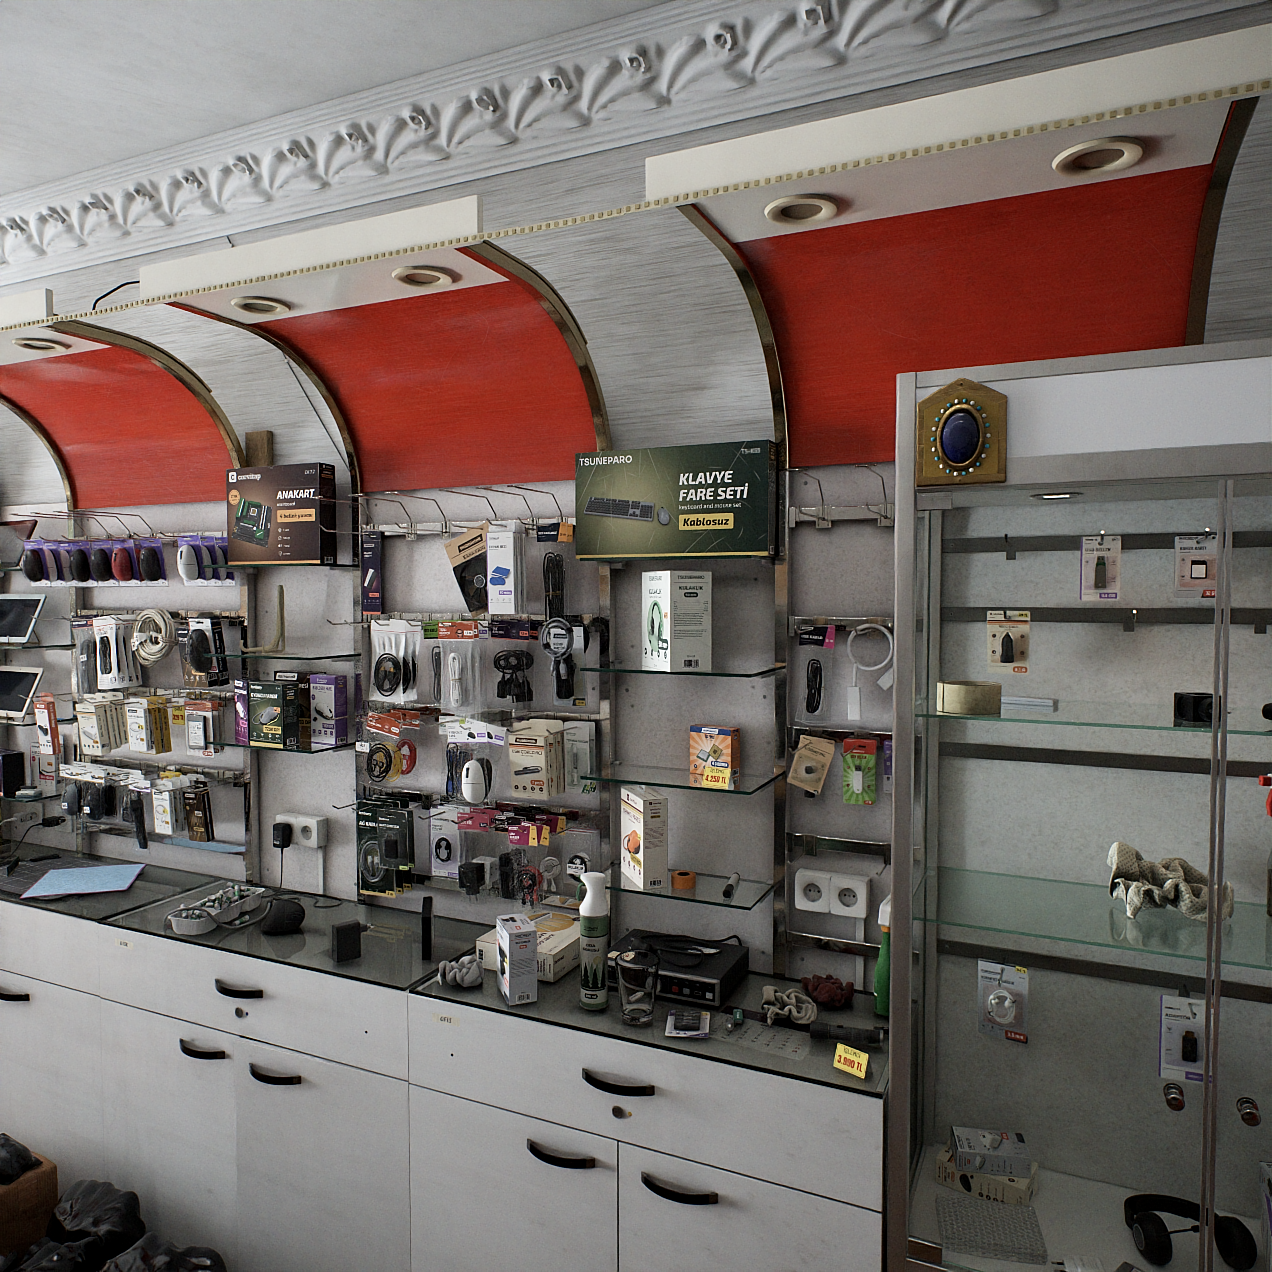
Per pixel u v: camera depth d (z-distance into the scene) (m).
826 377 1.938
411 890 2.496
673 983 1.936
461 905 2.466
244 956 2.211
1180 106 1.180
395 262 1.758
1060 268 1.637
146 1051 2.367
